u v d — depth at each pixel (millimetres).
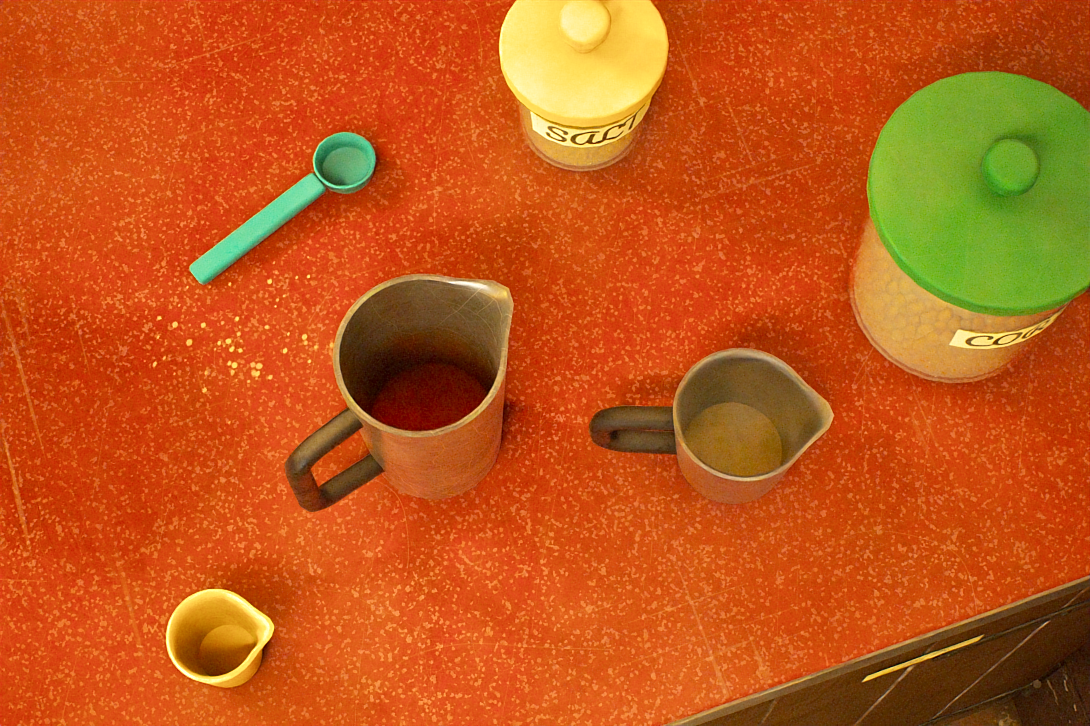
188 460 1007
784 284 1039
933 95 926
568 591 980
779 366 953
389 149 1071
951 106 923
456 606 978
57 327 1035
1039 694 1782
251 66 1091
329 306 1037
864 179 1061
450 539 990
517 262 1045
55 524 995
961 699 1594
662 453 989
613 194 1059
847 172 1062
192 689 964
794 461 934
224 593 930
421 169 1066
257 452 1008
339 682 964
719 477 934
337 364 886
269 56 1093
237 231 1042
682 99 1080
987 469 1000
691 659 966
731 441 1002
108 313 1037
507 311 895
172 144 1074
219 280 1044
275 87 1086
